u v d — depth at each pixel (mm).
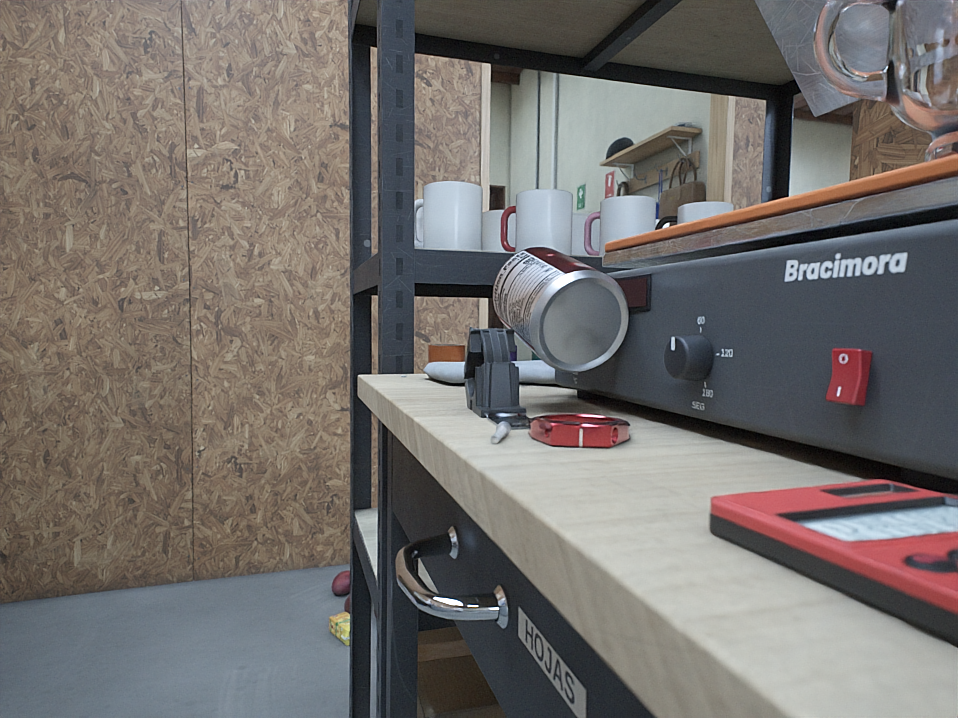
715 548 168
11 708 1427
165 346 2025
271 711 1405
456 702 863
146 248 1993
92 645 1690
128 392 2002
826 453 296
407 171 732
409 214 735
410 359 746
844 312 249
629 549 166
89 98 1926
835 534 156
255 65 2056
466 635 389
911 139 808
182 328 2037
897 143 825
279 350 2128
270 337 2117
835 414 254
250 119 2060
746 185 2641
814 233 315
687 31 1097
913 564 131
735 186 2625
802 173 6589
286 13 2074
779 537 156
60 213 1921
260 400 2120
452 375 581
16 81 1872
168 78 1985
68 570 1985
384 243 729
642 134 3552
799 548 151
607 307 392
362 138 1096
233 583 2076
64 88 1907
